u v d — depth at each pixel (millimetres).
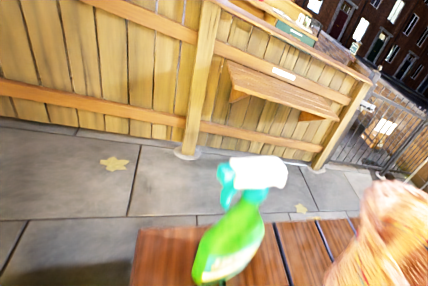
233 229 311
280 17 2462
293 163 2144
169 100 1317
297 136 1921
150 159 1374
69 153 1155
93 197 1062
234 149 1852
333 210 1923
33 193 957
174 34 1085
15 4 860
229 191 256
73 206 995
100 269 886
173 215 1196
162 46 1128
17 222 865
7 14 869
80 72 1073
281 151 1971
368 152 3416
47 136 1162
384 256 197
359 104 1886
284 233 538
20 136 1097
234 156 1792
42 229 886
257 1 2406
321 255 546
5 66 963
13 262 784
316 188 2033
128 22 1018
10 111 1072
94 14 968
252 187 284
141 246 370
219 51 1211
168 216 1177
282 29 2554
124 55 1094
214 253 317
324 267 524
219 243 314
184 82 1282
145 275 344
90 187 1088
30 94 1031
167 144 1531
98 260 903
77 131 1273
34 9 887
